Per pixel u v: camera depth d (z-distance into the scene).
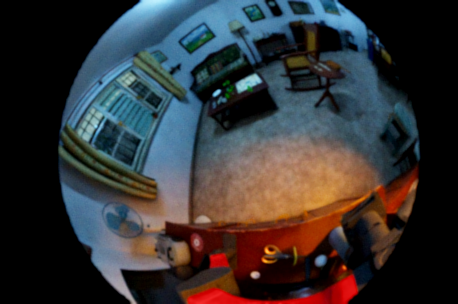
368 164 0.614
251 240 0.393
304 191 0.936
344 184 0.734
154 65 1.120
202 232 0.516
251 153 1.416
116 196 0.602
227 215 1.220
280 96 1.573
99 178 0.387
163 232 0.952
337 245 0.153
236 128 1.736
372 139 0.631
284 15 0.998
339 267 0.140
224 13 1.058
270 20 1.231
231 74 2.119
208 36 1.613
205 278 0.097
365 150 0.675
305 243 0.287
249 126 1.620
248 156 1.420
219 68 2.204
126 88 0.865
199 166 1.807
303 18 0.908
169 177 1.368
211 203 1.398
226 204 1.290
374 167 0.551
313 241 0.275
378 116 0.583
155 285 0.109
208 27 1.366
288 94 1.511
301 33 1.226
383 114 0.511
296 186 0.997
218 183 1.476
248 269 0.326
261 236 0.383
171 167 1.452
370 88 0.680
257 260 0.335
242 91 1.340
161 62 1.469
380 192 0.168
